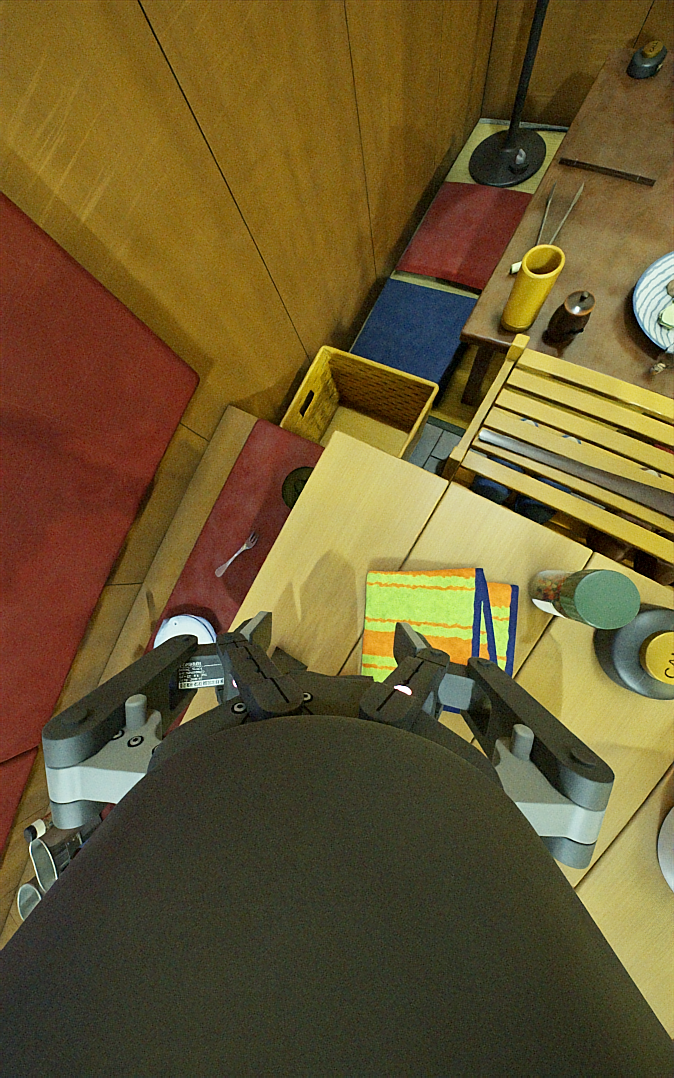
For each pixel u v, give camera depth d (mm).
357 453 281
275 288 636
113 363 407
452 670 109
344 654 273
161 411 510
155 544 712
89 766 56
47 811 805
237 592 607
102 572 566
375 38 488
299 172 528
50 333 330
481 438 472
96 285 345
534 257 475
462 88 778
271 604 298
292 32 383
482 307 599
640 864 198
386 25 489
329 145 547
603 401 430
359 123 573
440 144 843
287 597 293
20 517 398
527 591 233
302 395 832
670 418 405
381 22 478
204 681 105
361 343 971
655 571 511
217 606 620
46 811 812
